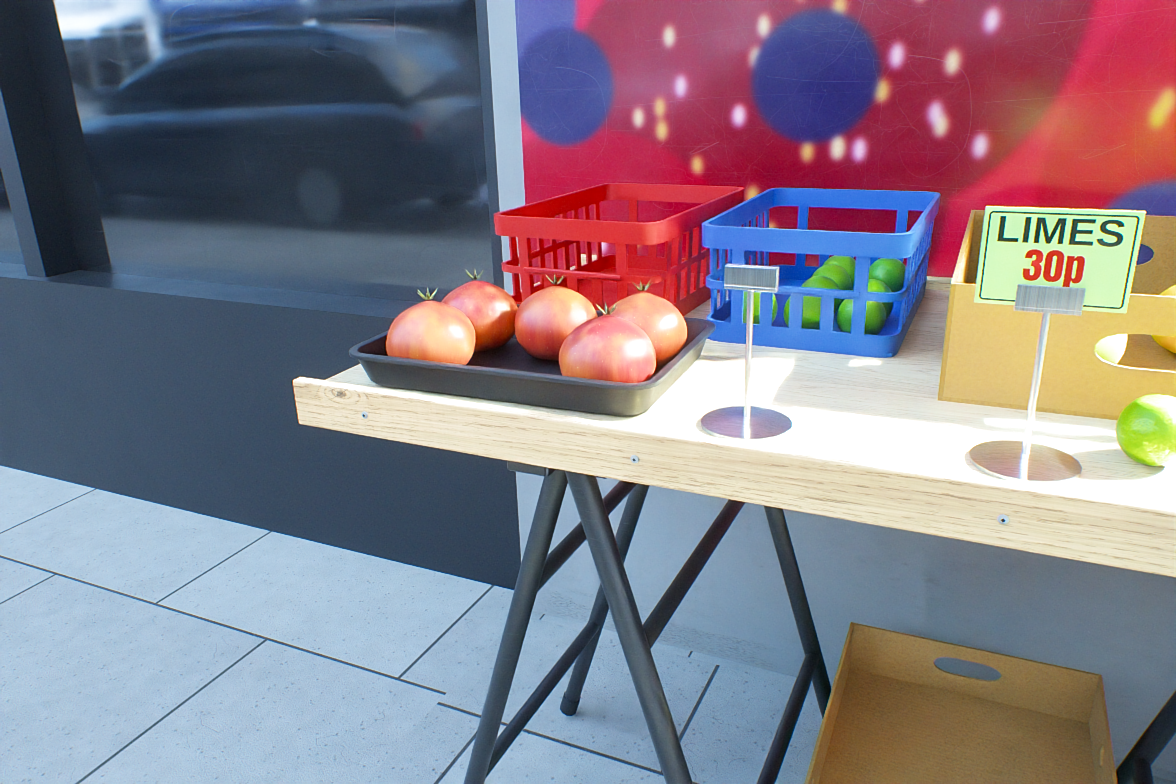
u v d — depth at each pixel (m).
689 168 1.316
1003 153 1.136
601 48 1.314
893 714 1.182
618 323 0.748
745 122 1.260
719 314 0.968
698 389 0.791
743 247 0.876
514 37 1.369
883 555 1.386
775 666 1.539
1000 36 1.096
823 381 0.801
